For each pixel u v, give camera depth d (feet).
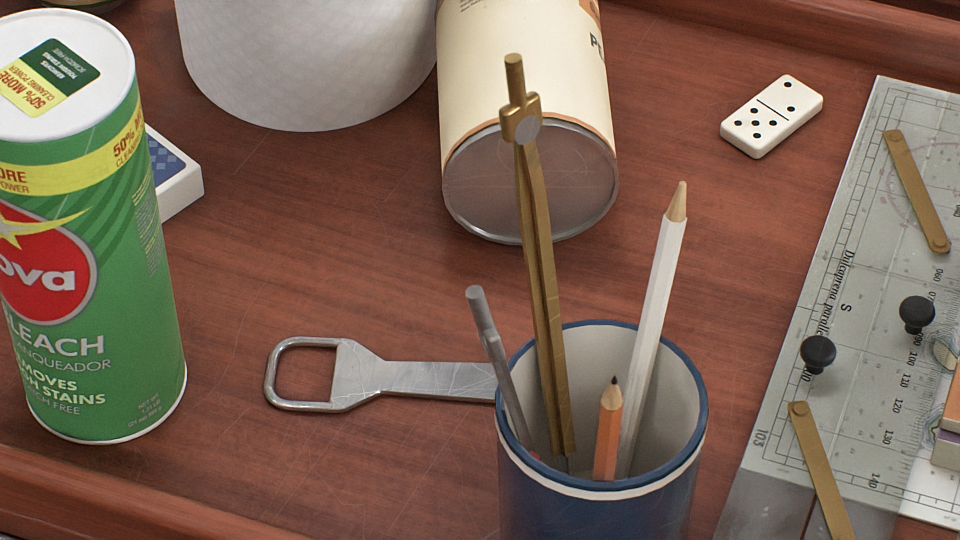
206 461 2.872
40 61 2.535
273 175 3.211
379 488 2.843
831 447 2.878
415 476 2.856
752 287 3.068
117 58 2.540
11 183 2.509
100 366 2.765
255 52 3.146
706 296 3.057
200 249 3.116
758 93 3.322
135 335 2.756
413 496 2.835
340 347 2.982
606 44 3.394
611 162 2.992
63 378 2.783
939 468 2.856
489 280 3.077
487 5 3.101
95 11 3.417
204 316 3.035
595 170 3.012
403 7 3.156
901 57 3.330
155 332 2.789
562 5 3.107
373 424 2.912
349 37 3.128
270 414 2.923
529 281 2.526
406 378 2.947
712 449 2.884
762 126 3.238
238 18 3.101
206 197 3.182
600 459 2.437
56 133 2.449
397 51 3.213
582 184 3.033
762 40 3.399
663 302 2.539
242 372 2.970
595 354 2.661
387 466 2.866
